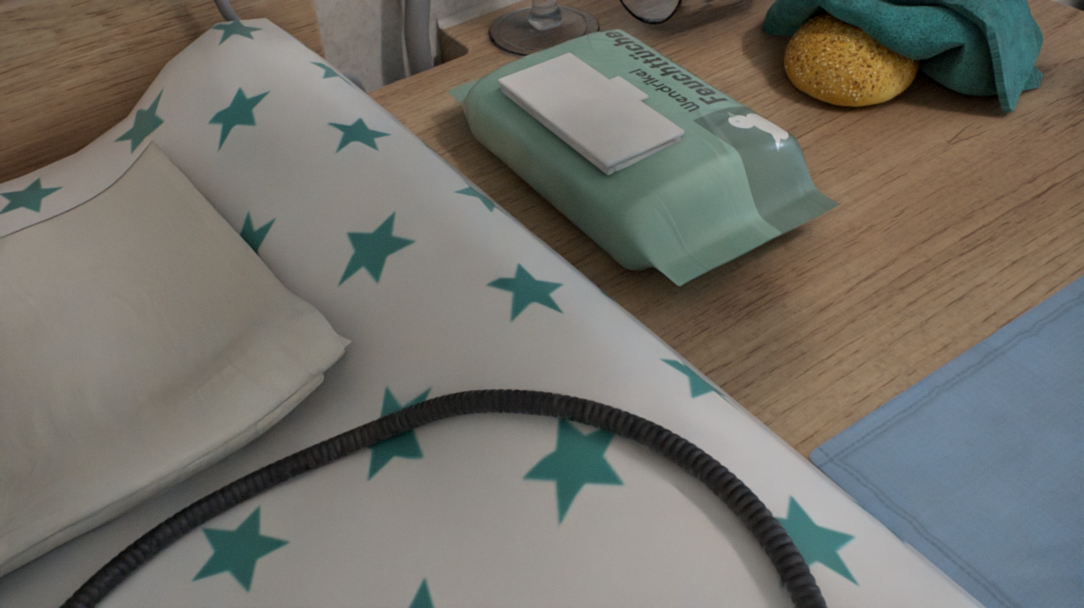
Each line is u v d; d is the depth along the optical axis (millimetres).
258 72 456
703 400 298
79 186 476
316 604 302
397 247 363
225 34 486
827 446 372
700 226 432
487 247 353
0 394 367
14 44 480
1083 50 574
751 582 253
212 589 309
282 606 303
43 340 382
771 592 250
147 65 524
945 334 413
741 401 392
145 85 529
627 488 279
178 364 373
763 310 430
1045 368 396
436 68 601
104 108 523
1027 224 463
